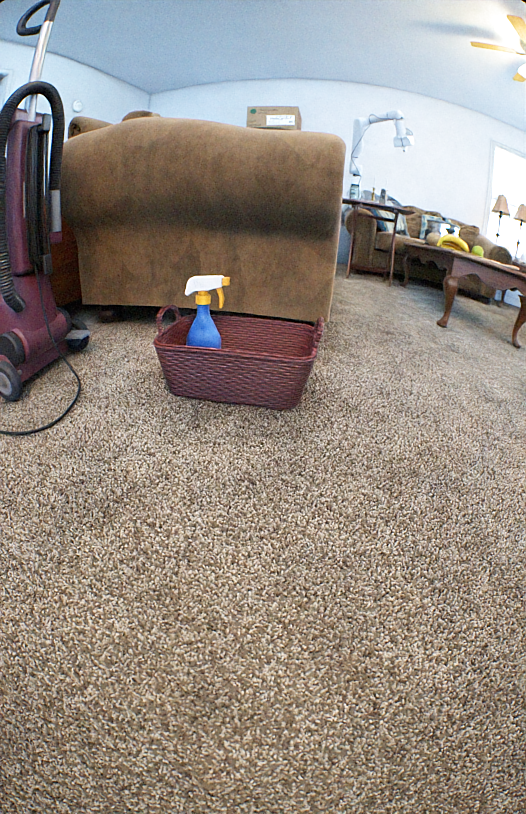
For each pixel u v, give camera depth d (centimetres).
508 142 213.8
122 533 37.0
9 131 35.3
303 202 65.4
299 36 149.2
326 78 232.2
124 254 89.7
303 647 27.2
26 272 56.2
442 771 13.0
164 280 92.4
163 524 39.6
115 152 62.6
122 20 100.4
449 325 144.2
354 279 239.3
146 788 12.6
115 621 27.0
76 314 121.8
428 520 41.2
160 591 31.4
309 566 35.3
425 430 61.3
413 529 39.9
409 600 31.3
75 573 31.0
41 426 54.2
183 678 23.2
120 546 36.0
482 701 18.8
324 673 24.2
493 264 112.8
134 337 96.8
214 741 18.2
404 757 15.5
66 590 28.9
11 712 14.9
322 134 57.8
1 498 38.2
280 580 33.6
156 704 20.4
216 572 34.1
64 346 78.9
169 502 42.4
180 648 25.9
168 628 27.5
